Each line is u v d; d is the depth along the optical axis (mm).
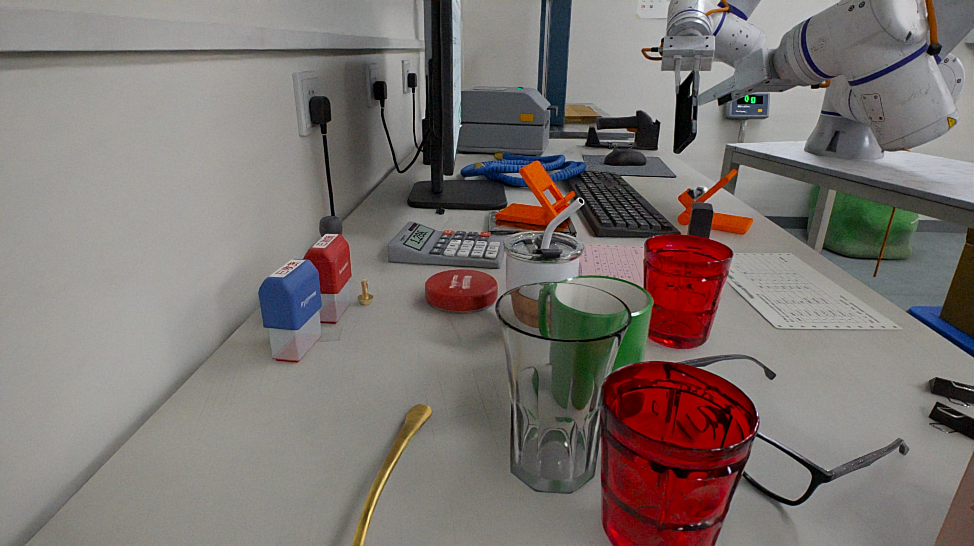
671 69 1248
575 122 2431
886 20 739
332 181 953
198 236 547
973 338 1886
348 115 1035
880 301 675
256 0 655
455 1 880
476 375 510
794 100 3371
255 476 387
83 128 396
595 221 912
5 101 335
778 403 476
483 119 1516
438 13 843
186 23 493
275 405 464
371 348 553
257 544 335
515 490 379
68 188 384
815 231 1976
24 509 356
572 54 3329
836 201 3180
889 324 615
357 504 365
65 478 389
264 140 687
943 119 779
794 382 507
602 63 3340
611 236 887
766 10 3196
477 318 618
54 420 378
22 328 351
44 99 362
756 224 967
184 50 515
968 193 1178
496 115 1506
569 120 2478
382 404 467
